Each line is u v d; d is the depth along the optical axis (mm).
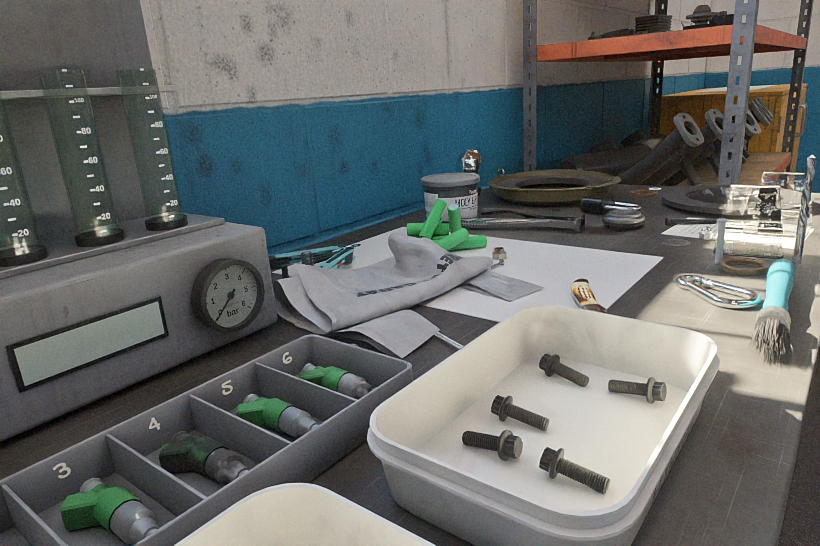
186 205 796
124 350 479
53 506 351
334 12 960
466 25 1266
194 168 798
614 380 437
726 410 413
